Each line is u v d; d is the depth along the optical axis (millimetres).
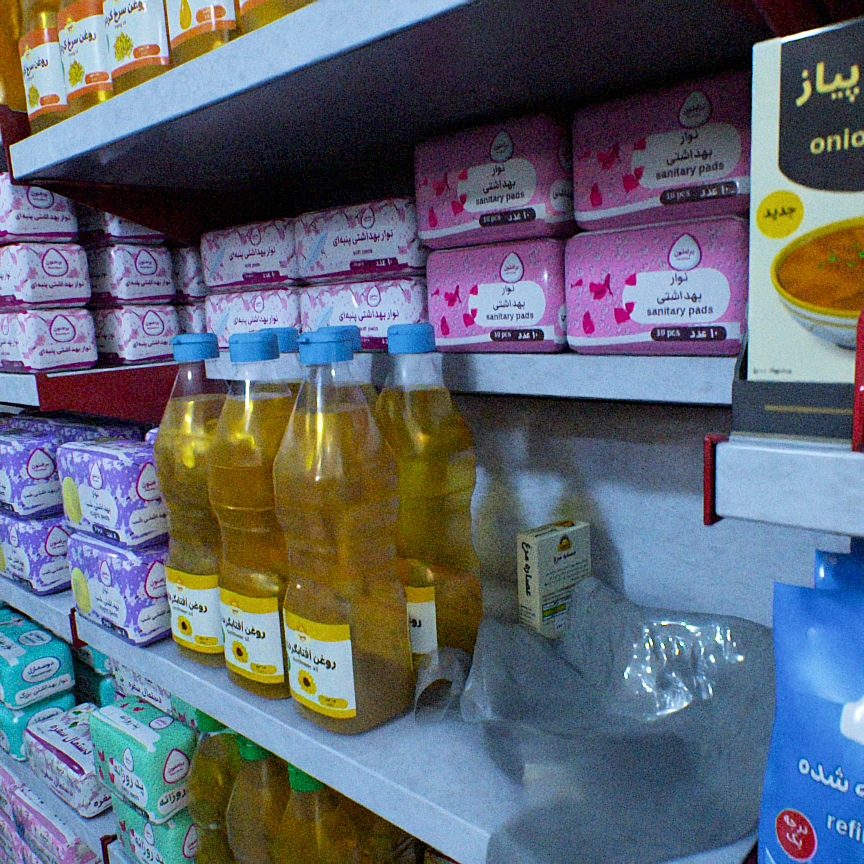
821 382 326
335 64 480
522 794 520
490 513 920
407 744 586
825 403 325
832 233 318
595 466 811
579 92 578
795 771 387
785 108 323
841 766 369
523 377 655
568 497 841
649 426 762
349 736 602
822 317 326
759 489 333
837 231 317
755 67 328
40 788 1084
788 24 391
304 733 609
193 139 664
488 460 909
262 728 648
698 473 735
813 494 319
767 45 324
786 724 393
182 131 633
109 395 912
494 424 894
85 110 683
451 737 593
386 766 560
